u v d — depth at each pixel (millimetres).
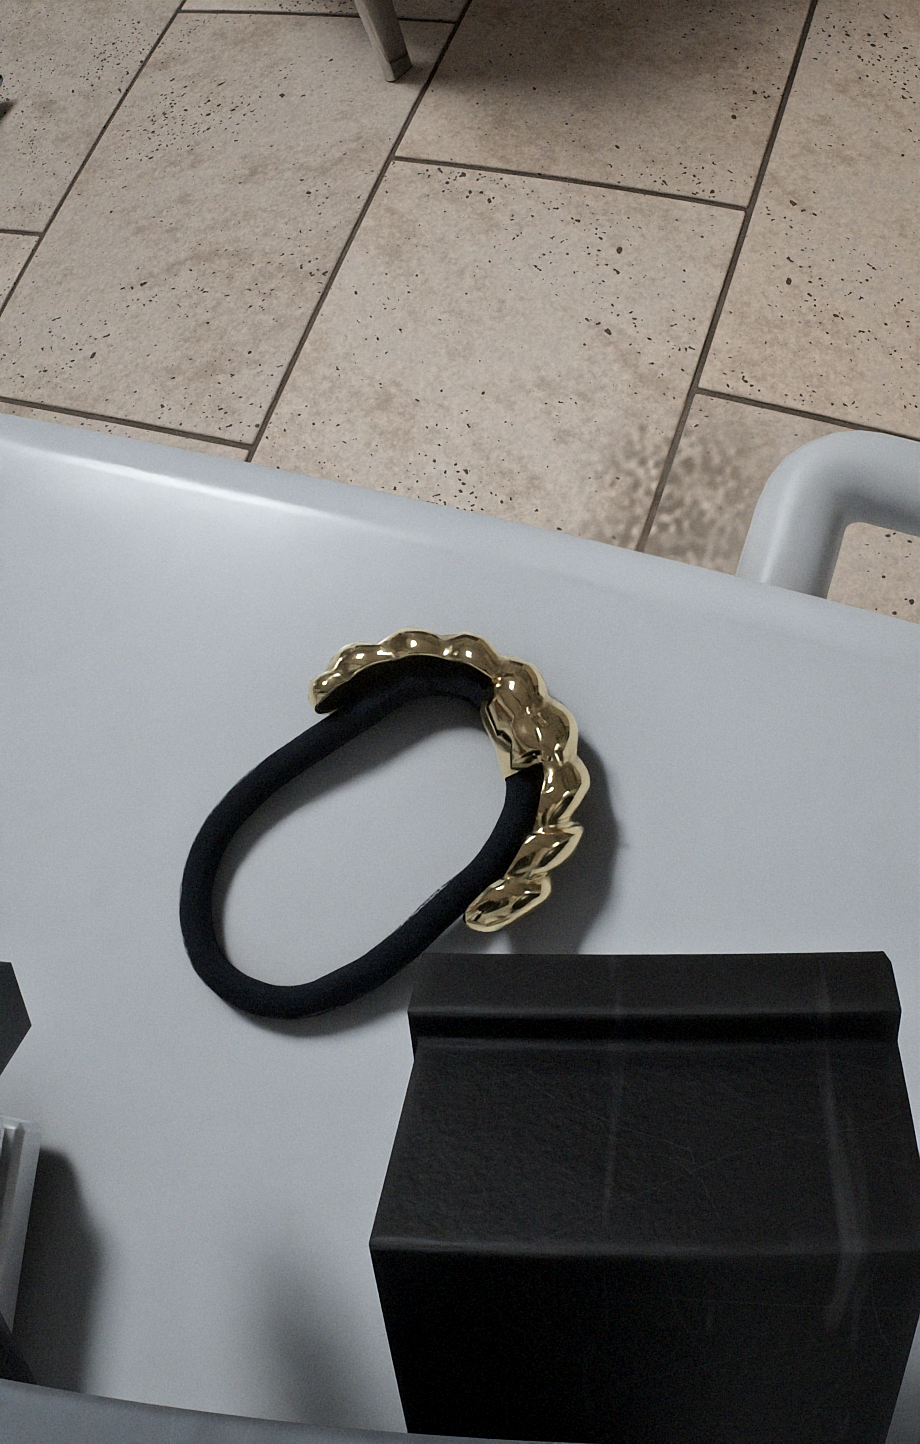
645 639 213
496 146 1319
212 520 240
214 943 211
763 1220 53
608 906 201
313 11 1458
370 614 226
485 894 194
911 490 233
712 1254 52
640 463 1166
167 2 1531
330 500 237
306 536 234
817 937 192
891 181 1198
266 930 213
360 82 1397
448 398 1234
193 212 1390
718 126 1264
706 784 203
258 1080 206
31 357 1381
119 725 231
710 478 1146
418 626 223
